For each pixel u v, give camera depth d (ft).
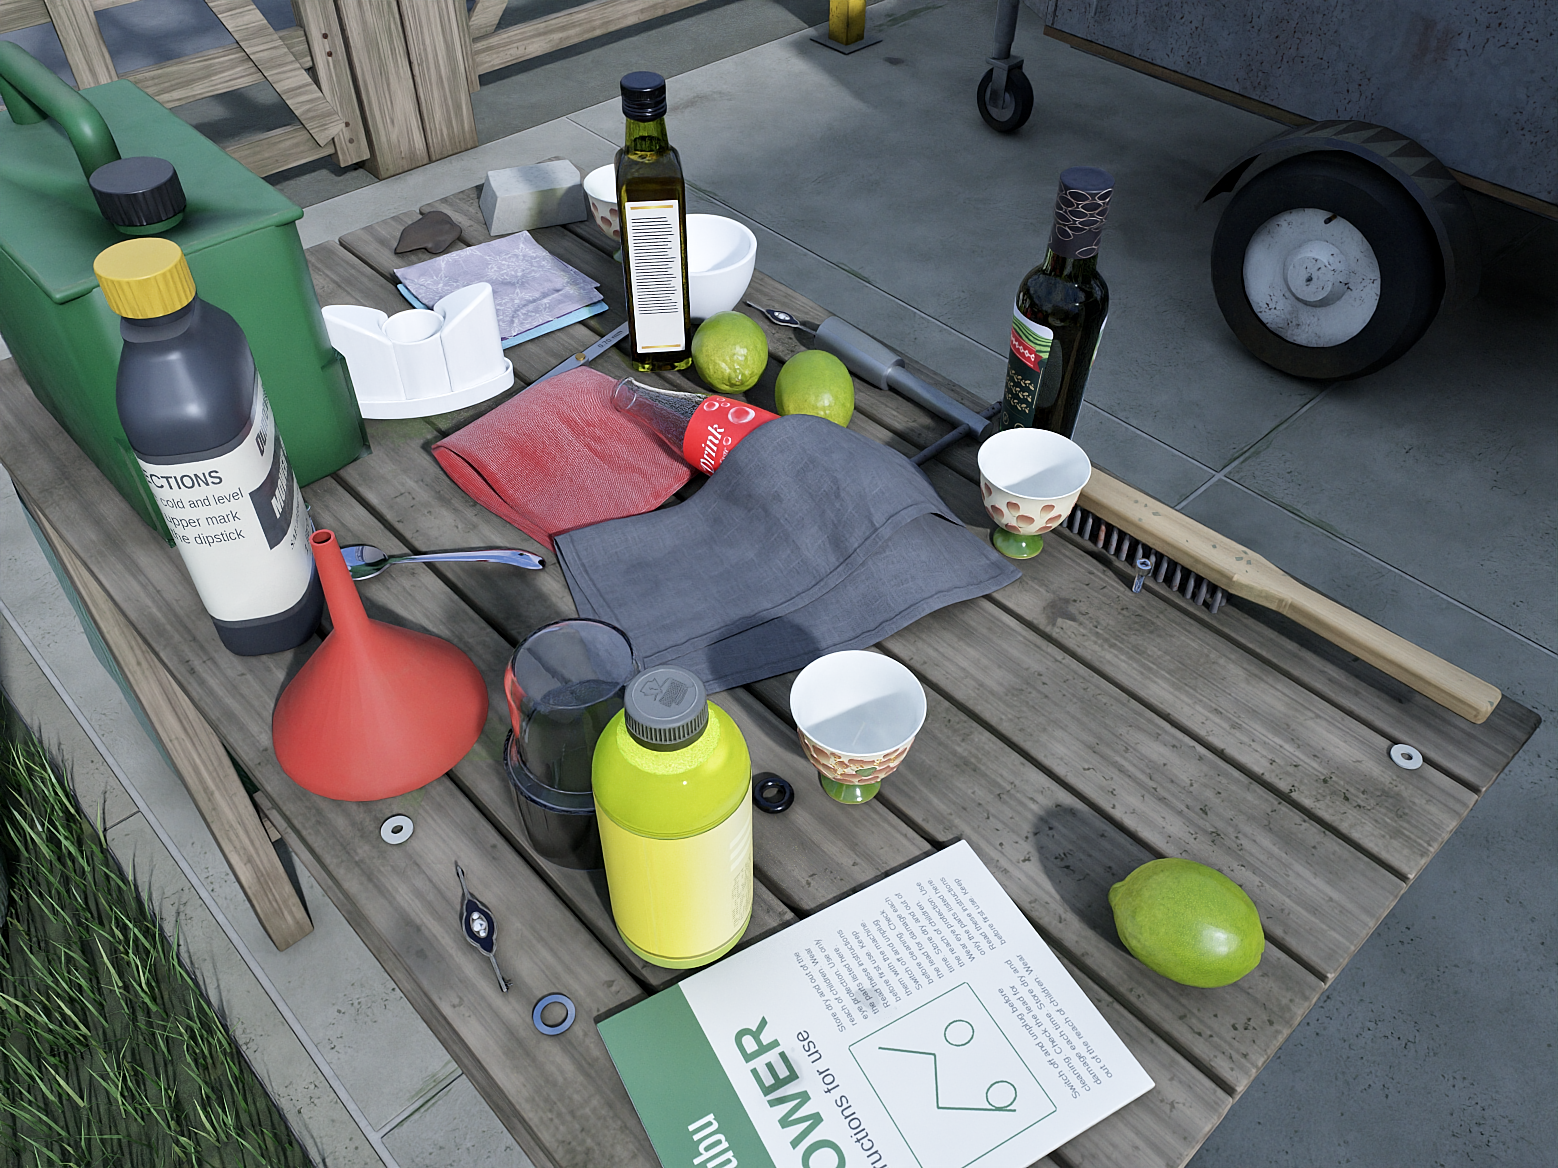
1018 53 10.807
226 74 7.856
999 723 2.320
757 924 2.018
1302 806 2.203
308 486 2.783
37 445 2.876
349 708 2.144
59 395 2.674
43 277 2.225
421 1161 4.156
